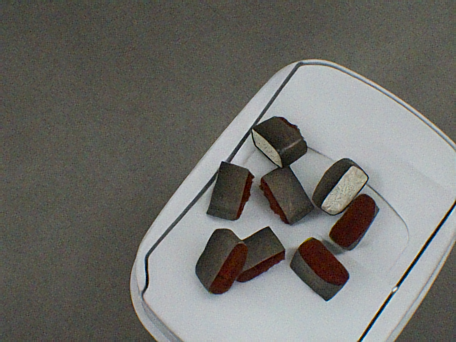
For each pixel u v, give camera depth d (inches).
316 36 56.30
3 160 53.41
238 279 33.45
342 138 35.80
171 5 56.77
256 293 33.82
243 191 34.74
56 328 50.41
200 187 35.55
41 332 50.32
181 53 55.76
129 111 54.51
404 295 34.42
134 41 55.95
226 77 55.32
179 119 54.41
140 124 54.27
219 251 32.45
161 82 55.13
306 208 34.59
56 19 56.34
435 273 37.19
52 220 52.34
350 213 34.11
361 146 35.66
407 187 35.26
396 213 35.33
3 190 52.84
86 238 52.06
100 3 56.73
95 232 52.18
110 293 51.10
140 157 53.63
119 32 56.12
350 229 34.15
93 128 54.14
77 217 52.43
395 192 35.30
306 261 33.61
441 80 55.56
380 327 33.90
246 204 35.67
